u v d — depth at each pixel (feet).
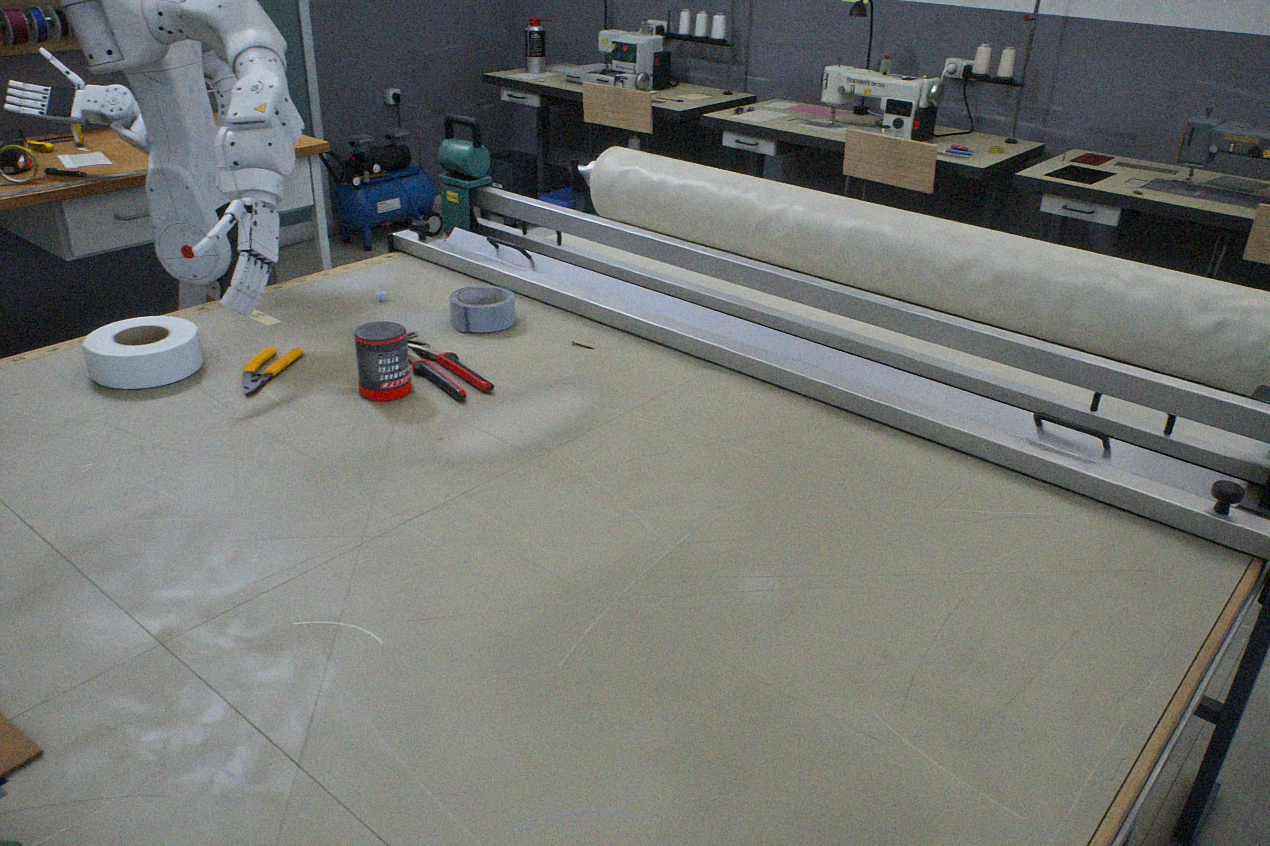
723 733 3.028
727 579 3.704
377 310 5.917
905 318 5.030
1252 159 11.398
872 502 4.200
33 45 9.219
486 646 3.344
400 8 16.355
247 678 3.180
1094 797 2.851
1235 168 11.534
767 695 3.176
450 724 3.030
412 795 2.791
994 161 11.708
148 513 3.981
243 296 5.161
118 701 3.076
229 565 3.696
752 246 6.724
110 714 3.028
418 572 3.690
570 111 17.798
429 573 3.687
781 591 3.650
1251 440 4.798
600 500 4.156
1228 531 3.947
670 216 7.058
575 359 5.383
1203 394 4.250
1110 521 4.122
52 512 3.969
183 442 4.484
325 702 3.097
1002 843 2.704
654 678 3.230
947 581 3.731
